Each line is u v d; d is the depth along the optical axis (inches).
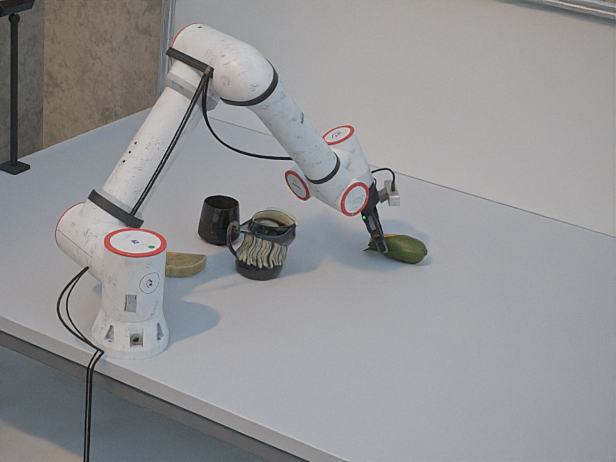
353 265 95.44
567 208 110.19
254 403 73.67
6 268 87.10
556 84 106.43
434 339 84.93
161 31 125.41
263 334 82.40
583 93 105.45
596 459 72.50
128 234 76.88
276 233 88.64
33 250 90.59
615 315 92.67
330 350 81.42
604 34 102.60
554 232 108.04
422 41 111.64
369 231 94.00
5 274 86.16
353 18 114.50
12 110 103.08
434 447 71.49
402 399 76.39
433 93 113.00
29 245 91.34
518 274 97.90
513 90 108.74
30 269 87.44
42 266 88.16
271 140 122.86
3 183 102.59
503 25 106.99
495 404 77.28
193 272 89.62
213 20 122.91
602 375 82.95
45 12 143.65
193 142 119.16
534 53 106.44
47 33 144.68
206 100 79.31
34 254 89.94
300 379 77.17
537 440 73.72
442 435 72.89
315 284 91.15
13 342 81.16
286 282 90.84
